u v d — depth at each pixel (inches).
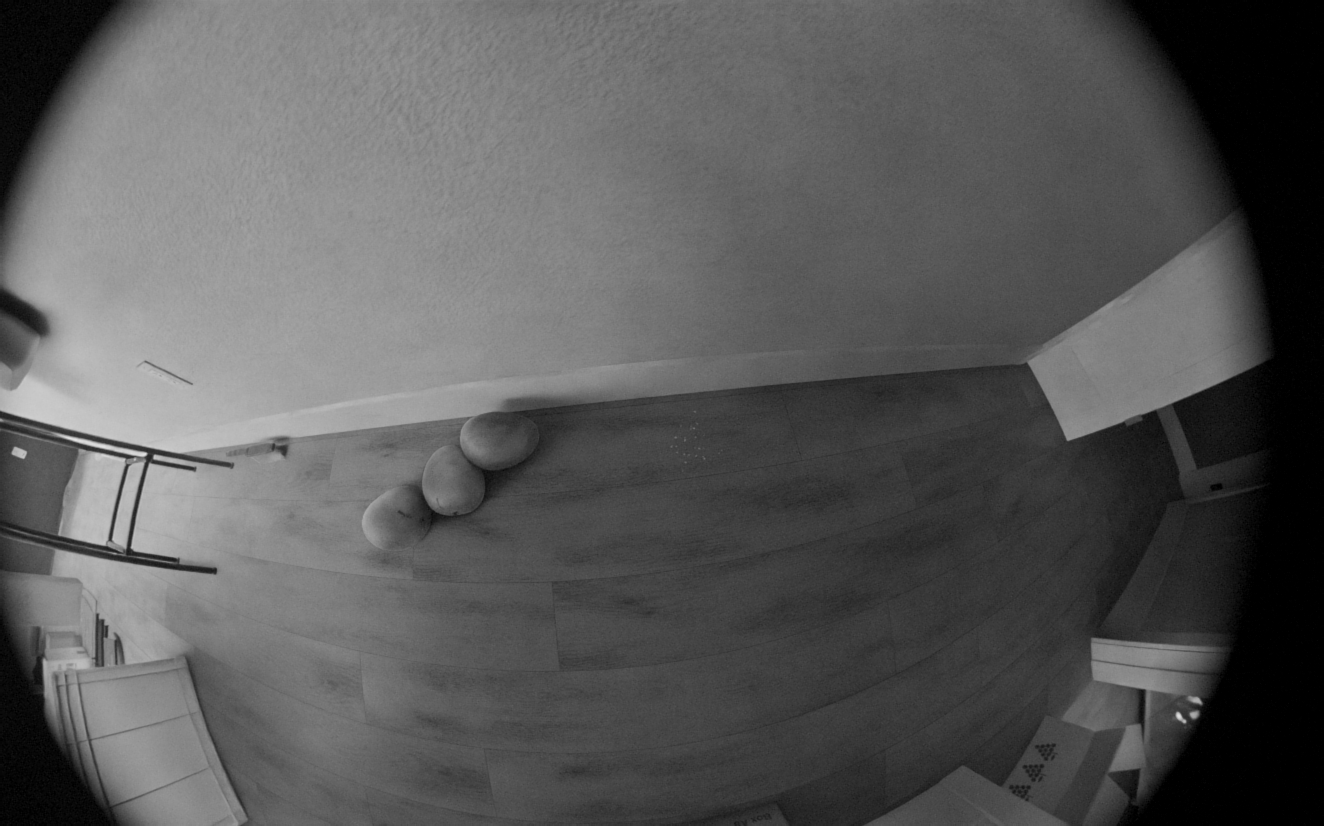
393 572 20.06
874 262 12.61
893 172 7.84
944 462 22.38
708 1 3.90
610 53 5.15
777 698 15.98
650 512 22.10
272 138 4.36
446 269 11.32
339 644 17.12
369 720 14.63
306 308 10.96
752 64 5.33
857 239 11.29
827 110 6.25
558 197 9.24
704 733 15.29
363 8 2.70
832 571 19.55
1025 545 17.74
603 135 7.36
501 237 10.43
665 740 15.21
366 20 2.98
